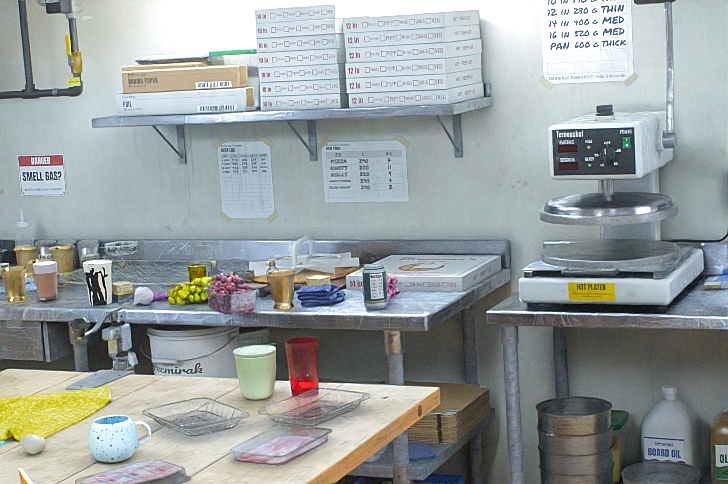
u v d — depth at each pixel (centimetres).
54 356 458.4
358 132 481.5
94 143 522.4
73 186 528.9
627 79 443.7
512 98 459.0
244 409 319.9
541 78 454.1
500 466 480.7
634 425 460.5
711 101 435.0
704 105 436.0
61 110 525.7
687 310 393.1
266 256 497.6
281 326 416.6
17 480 278.4
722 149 436.0
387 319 403.0
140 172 516.8
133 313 435.5
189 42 500.8
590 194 420.3
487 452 481.7
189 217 511.9
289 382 341.7
